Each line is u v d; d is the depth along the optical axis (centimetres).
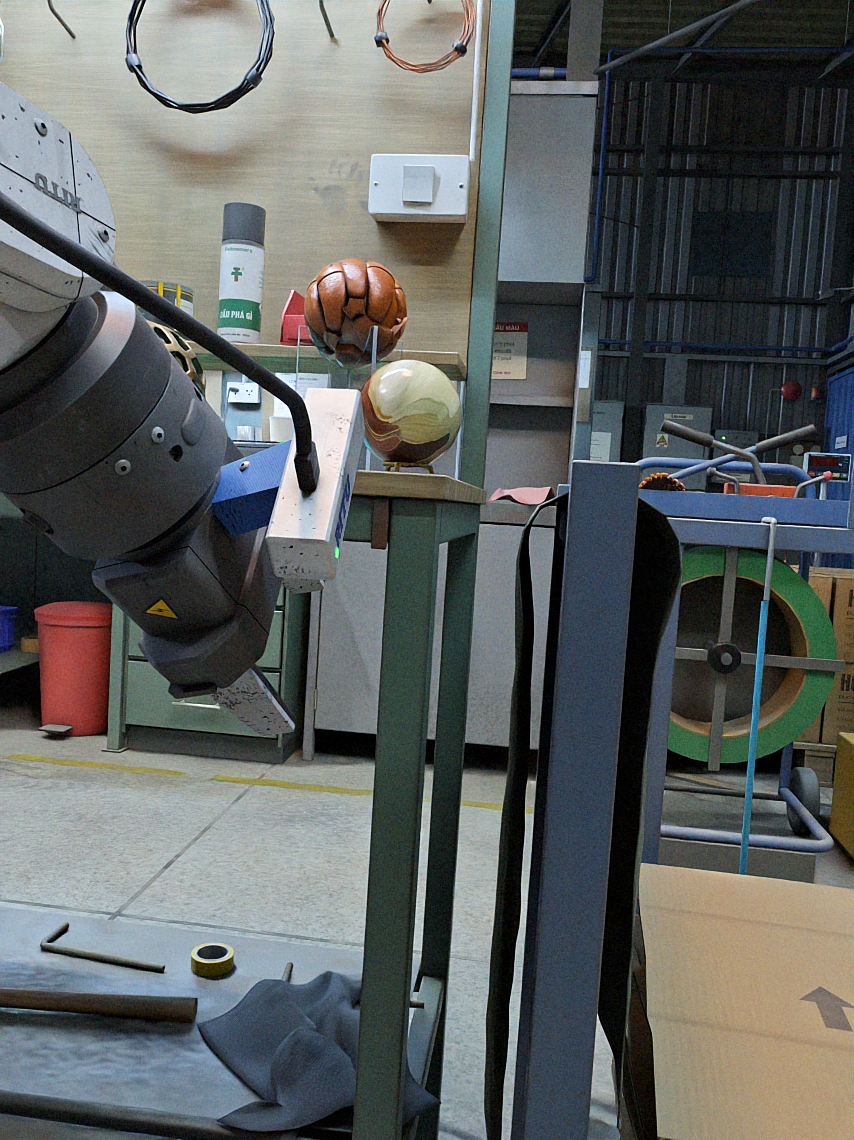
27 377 32.8
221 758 289.6
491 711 283.8
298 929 178.6
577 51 328.2
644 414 883.7
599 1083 136.2
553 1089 57.7
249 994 104.4
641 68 883.6
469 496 89.7
